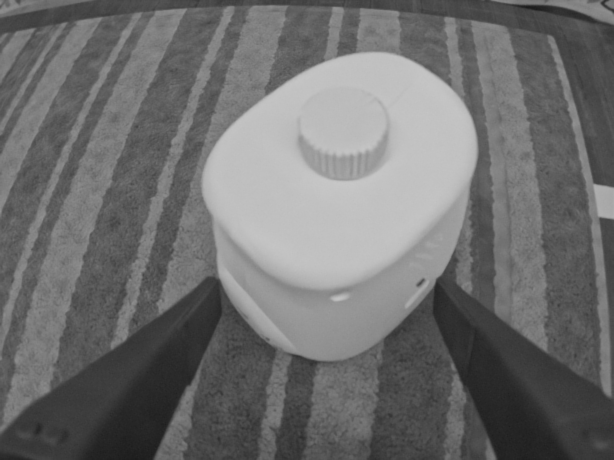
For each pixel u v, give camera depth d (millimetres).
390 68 118
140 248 224
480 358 98
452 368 184
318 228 101
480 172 226
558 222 209
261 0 315
